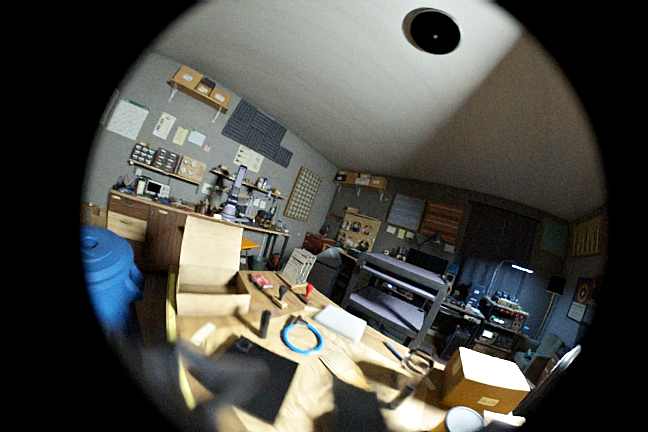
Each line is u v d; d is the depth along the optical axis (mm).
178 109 940
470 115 896
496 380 150
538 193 1089
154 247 846
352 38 633
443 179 2177
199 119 1218
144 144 671
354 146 2286
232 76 1097
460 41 370
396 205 2681
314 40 687
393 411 178
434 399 204
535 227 1306
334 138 2225
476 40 309
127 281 228
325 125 1929
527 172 987
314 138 2407
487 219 1794
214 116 1355
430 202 2355
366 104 1316
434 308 814
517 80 356
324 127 1987
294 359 275
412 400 208
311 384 221
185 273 312
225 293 386
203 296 259
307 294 560
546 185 887
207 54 665
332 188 3554
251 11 339
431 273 1232
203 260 361
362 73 947
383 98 1163
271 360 233
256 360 216
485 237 1766
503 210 1659
